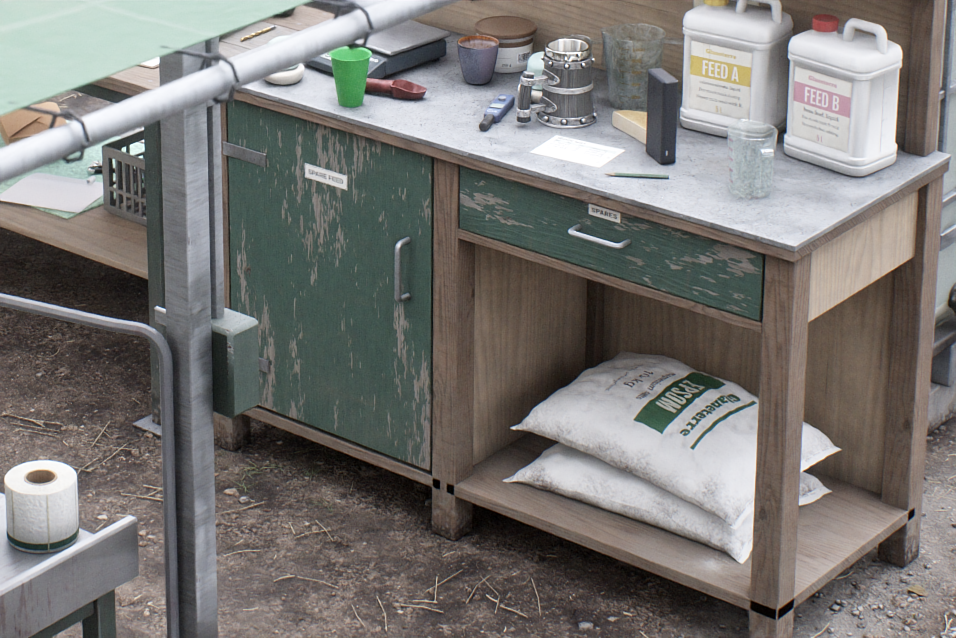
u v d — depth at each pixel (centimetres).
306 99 556.6
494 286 555.6
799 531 534.6
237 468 589.7
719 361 567.3
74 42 208.3
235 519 568.5
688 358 572.4
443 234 540.3
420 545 557.4
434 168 537.7
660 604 534.3
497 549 555.3
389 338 556.7
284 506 573.6
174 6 215.8
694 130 536.7
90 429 608.0
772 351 494.2
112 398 622.2
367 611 533.6
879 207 504.7
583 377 557.2
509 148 529.2
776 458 499.4
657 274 507.3
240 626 529.2
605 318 584.7
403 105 552.4
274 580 544.1
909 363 533.0
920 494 544.4
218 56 203.5
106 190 654.5
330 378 570.8
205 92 201.8
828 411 552.1
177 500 380.6
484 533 561.6
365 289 557.9
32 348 647.5
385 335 557.3
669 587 540.3
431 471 560.2
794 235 487.1
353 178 552.7
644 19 560.3
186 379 373.4
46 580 368.9
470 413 553.6
